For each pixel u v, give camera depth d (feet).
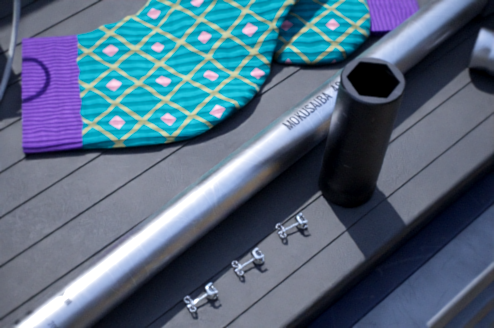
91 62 1.581
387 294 1.516
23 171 1.453
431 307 1.510
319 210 1.443
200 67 1.586
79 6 1.686
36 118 1.496
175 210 1.318
